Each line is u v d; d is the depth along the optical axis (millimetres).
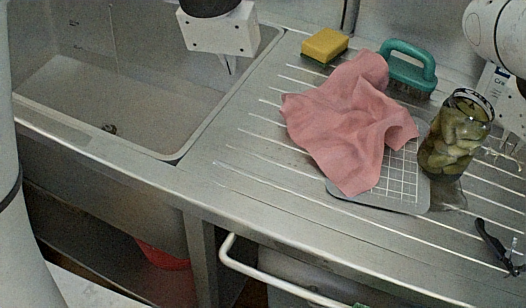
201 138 749
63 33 1356
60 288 635
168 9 1110
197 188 669
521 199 680
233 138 752
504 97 648
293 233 620
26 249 251
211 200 654
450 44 902
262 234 628
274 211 646
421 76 837
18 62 1273
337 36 924
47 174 1007
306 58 918
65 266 1463
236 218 635
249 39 669
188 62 1205
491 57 464
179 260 1181
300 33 1004
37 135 754
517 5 392
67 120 764
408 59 951
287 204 660
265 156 722
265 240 635
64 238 1293
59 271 656
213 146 737
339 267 601
